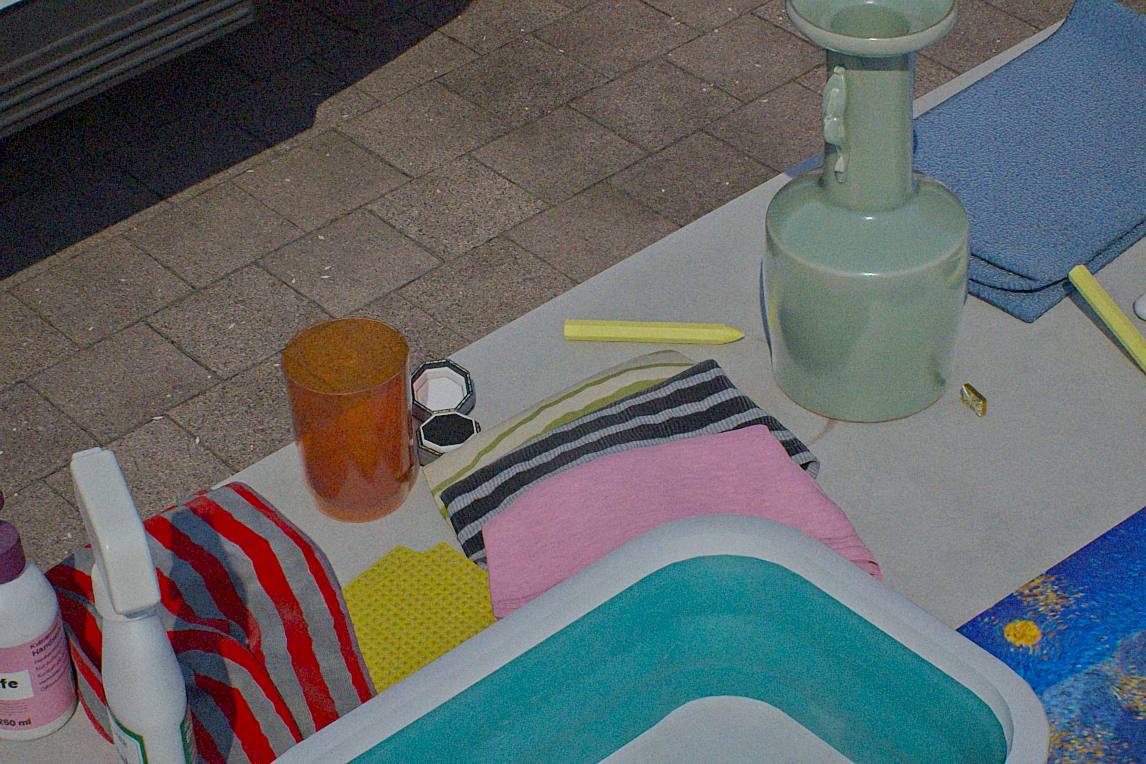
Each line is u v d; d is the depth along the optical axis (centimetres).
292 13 381.7
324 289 330.9
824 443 181.3
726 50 369.7
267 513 172.5
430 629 167.2
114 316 328.3
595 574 154.2
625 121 357.0
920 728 150.2
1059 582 169.5
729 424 176.7
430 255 335.5
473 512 175.1
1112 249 195.9
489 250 335.8
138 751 146.6
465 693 149.3
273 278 333.0
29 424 312.9
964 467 178.9
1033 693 145.6
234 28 309.2
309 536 176.0
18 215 345.8
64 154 356.4
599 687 154.4
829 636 154.0
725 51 369.6
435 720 148.1
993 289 191.8
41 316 329.1
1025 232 195.1
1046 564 171.3
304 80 367.8
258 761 160.1
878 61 170.0
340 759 145.0
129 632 143.4
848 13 173.5
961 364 187.3
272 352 321.6
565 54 370.6
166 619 166.2
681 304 193.7
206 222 342.9
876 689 152.1
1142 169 201.0
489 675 150.2
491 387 187.2
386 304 328.1
